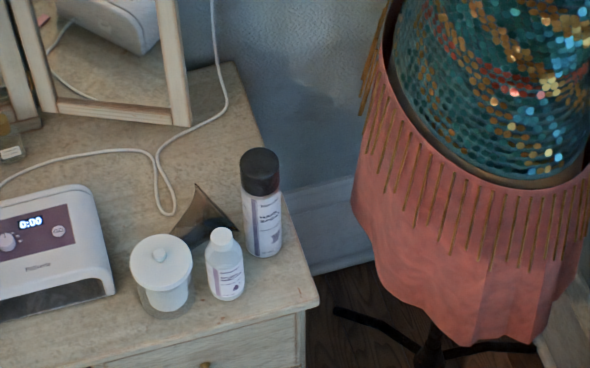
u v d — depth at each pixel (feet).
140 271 4.855
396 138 4.931
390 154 5.082
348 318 7.721
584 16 3.716
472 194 4.637
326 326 7.851
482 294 5.085
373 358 7.703
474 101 4.414
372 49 5.069
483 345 7.343
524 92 4.266
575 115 4.458
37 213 5.064
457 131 4.563
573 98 4.390
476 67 4.305
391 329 7.408
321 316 7.897
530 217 4.673
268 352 5.534
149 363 5.259
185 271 4.854
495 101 4.354
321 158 7.138
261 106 6.525
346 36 6.238
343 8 6.040
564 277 5.432
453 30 4.290
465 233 4.841
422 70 4.623
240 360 5.515
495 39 4.052
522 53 4.028
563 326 7.265
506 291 5.124
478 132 4.481
